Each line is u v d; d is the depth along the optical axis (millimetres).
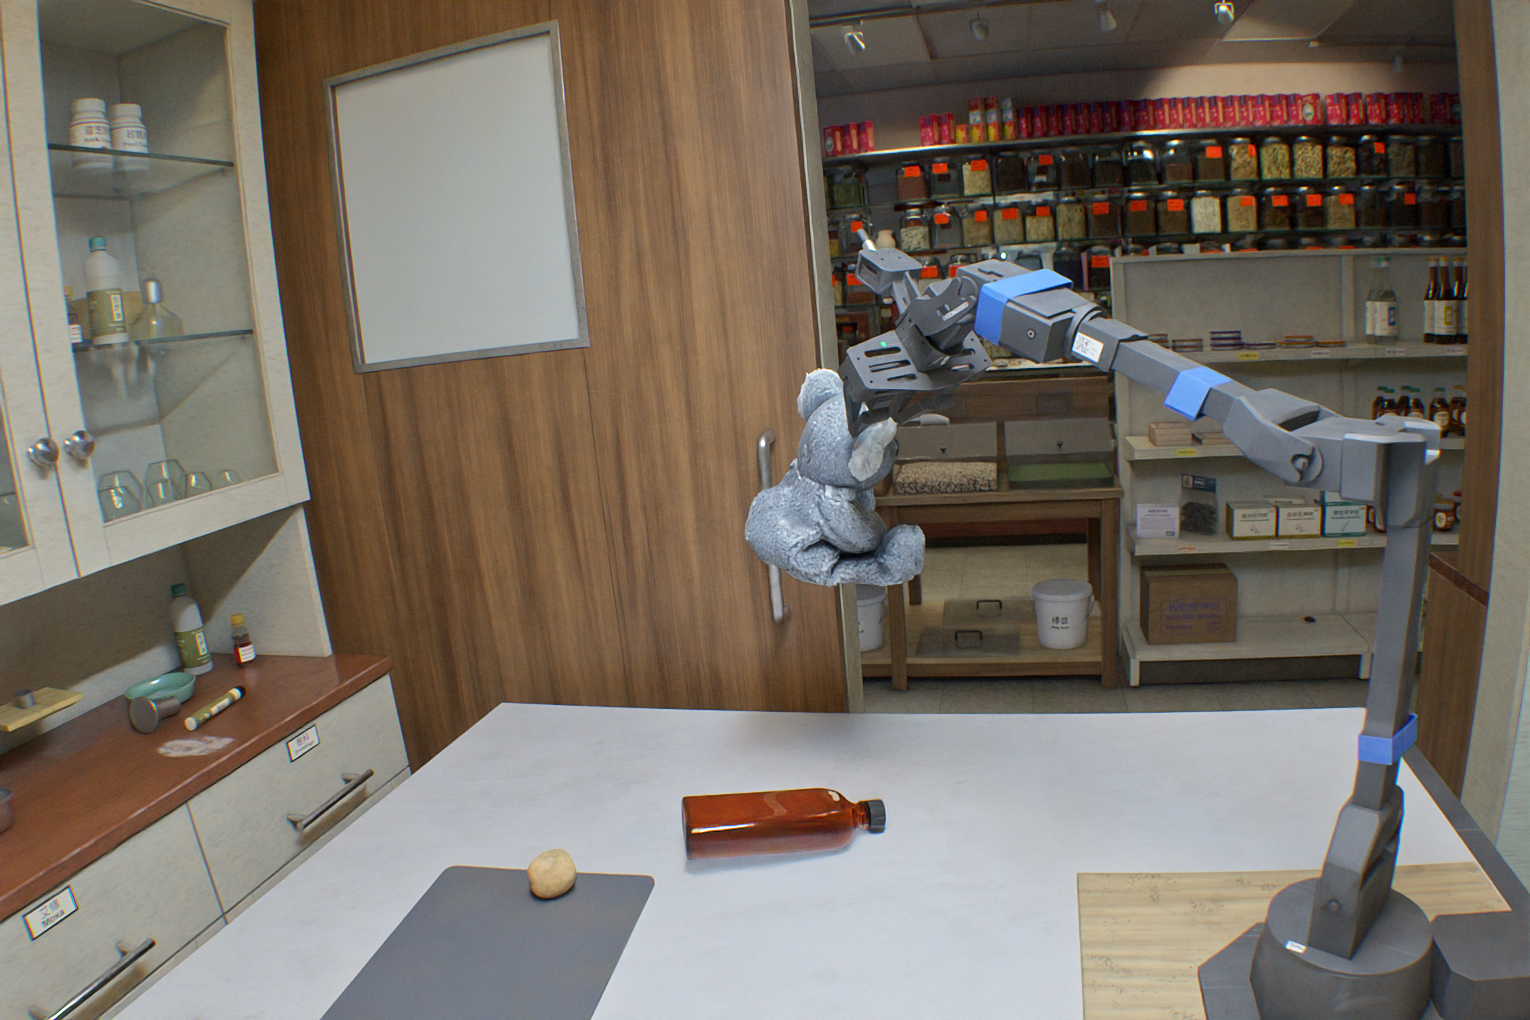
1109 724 1192
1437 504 2792
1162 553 3010
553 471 1429
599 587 1458
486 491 1464
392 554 1534
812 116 1338
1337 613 3175
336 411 1495
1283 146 5752
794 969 788
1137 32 5158
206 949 834
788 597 1390
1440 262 2654
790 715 1322
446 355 1423
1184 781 1026
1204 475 3198
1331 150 5687
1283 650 2956
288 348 1490
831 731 1260
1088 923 786
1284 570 3205
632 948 833
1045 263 6260
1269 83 5888
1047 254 6279
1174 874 837
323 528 1556
